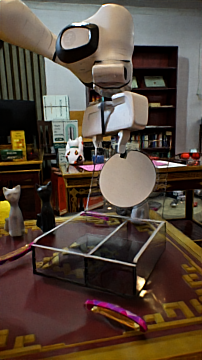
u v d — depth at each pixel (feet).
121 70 1.772
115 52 1.937
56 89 15.142
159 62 15.953
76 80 15.273
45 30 2.457
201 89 16.788
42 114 15.407
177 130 16.914
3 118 13.551
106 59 1.935
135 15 15.346
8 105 13.620
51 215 2.099
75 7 14.588
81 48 1.965
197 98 16.831
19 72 14.774
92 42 1.951
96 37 1.959
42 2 14.120
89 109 2.196
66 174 4.849
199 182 5.510
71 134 10.151
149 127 15.444
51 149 15.602
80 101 15.493
